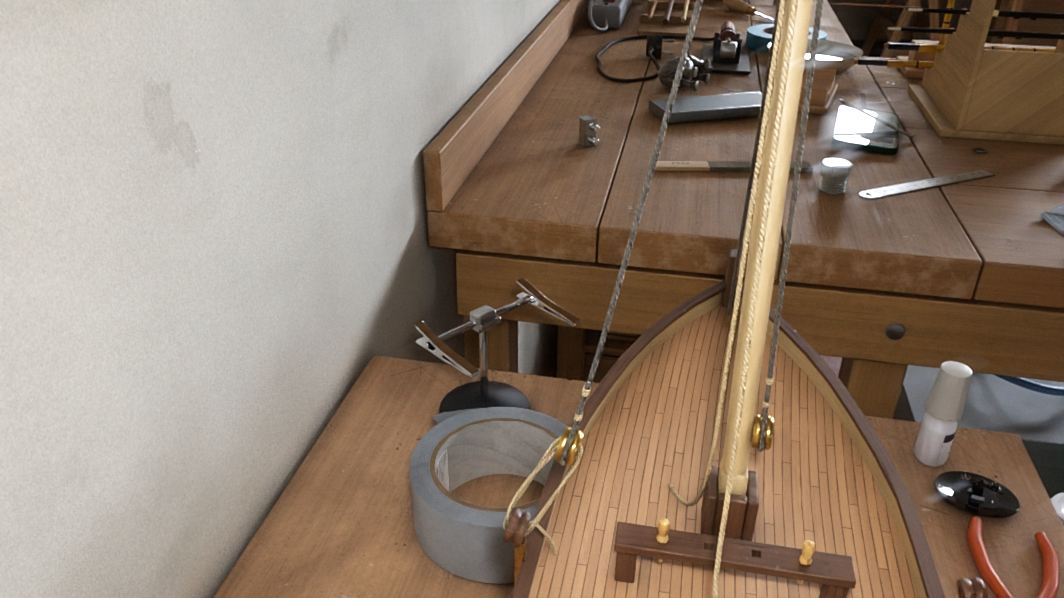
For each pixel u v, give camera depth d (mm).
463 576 487
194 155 421
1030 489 558
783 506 376
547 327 1714
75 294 348
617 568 336
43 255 328
